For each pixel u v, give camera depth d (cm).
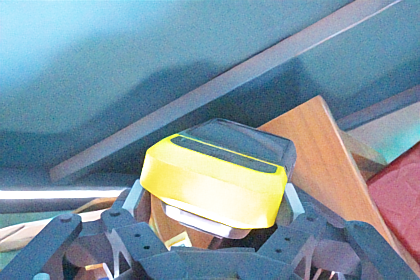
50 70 51.9
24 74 51.0
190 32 53.4
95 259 16.8
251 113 92.0
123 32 49.0
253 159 21.7
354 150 73.1
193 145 21.3
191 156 19.6
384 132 120.0
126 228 14.9
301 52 61.5
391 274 13.4
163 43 53.9
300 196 20.5
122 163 98.0
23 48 46.2
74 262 16.5
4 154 72.1
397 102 114.6
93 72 55.4
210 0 48.2
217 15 51.6
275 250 13.7
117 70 56.8
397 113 118.8
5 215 79.5
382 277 13.2
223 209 18.8
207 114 84.1
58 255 14.5
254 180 18.8
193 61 61.0
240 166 19.6
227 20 53.4
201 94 69.4
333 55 75.0
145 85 63.6
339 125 121.9
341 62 79.4
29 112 60.6
